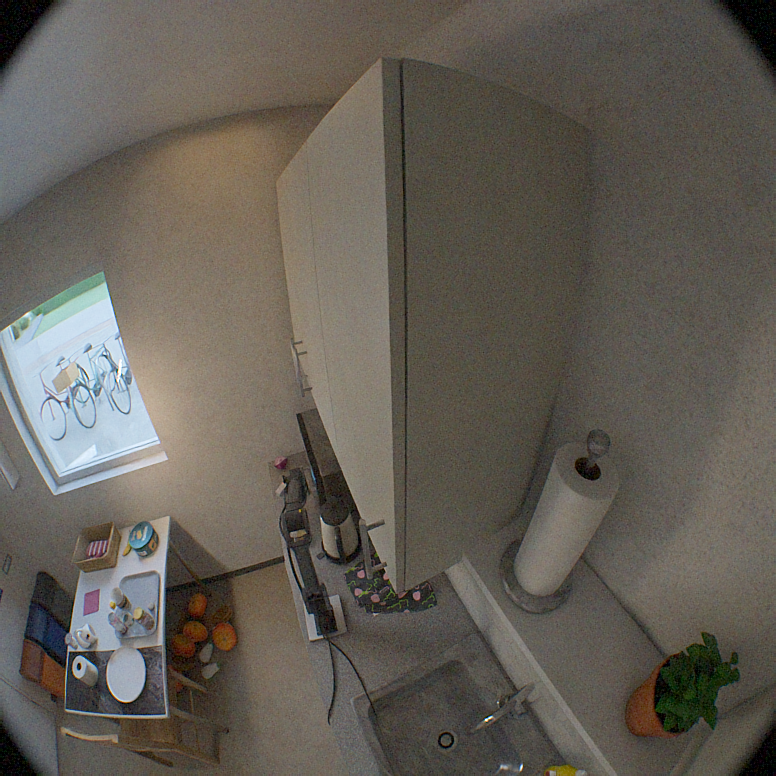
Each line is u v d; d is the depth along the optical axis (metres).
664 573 0.303
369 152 0.241
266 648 1.580
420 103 0.204
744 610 0.152
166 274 1.053
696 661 0.160
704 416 0.242
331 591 1.092
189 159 0.888
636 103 0.202
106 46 0.182
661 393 0.302
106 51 0.195
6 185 0.281
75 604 0.888
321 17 0.393
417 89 0.197
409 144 0.220
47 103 0.183
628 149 0.245
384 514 0.483
